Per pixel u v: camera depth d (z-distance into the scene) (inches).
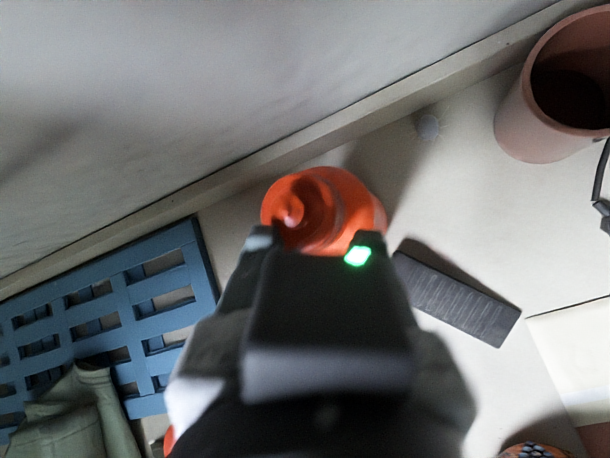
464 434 2.83
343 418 2.11
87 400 16.90
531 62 8.20
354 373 2.14
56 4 5.07
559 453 10.40
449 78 10.70
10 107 6.78
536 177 11.31
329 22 7.39
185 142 10.58
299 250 3.25
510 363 11.64
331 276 2.85
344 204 7.23
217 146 11.60
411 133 12.75
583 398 10.82
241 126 10.75
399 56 9.73
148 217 14.95
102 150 9.46
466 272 12.11
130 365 17.30
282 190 6.98
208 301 15.49
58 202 11.84
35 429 18.65
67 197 11.68
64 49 5.88
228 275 15.76
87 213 13.74
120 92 7.40
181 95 8.20
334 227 6.71
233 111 9.71
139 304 17.57
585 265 10.85
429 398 2.77
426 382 2.86
